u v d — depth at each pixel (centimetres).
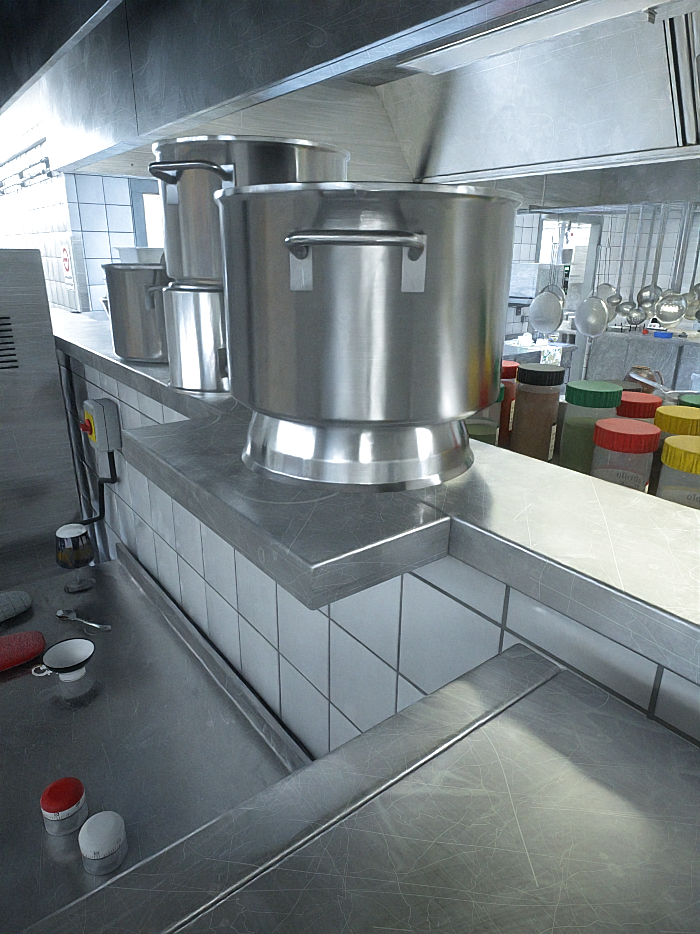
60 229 367.0
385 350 55.1
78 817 92.5
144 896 29.5
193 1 103.4
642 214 242.8
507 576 52.1
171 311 98.8
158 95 121.4
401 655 75.7
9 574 172.9
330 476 61.3
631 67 183.9
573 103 204.4
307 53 82.3
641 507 58.2
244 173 84.1
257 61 91.9
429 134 257.0
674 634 41.0
